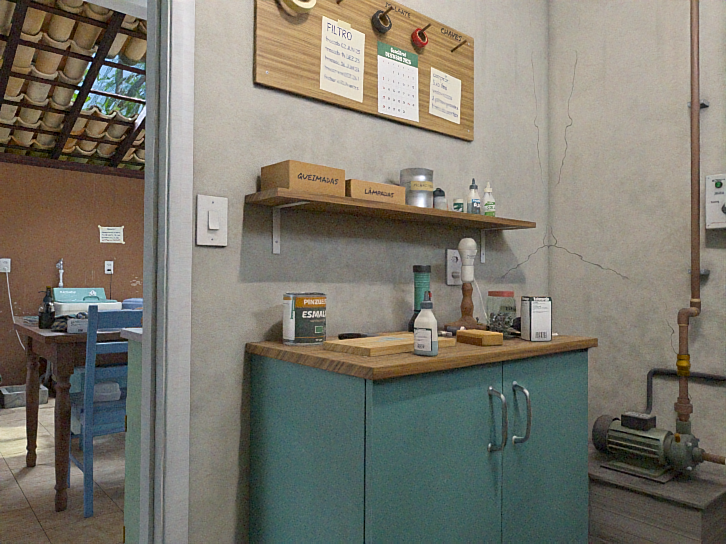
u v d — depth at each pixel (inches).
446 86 70.40
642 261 76.00
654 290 74.72
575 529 57.08
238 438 51.59
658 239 74.43
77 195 201.07
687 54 72.05
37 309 192.44
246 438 52.13
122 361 99.53
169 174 47.07
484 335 50.10
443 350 47.16
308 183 50.29
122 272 211.16
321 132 58.18
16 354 188.24
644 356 75.58
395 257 65.15
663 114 74.21
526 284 83.07
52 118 182.28
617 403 78.32
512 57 81.15
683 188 72.15
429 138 69.20
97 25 145.53
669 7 73.86
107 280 207.59
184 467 47.44
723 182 66.24
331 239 58.94
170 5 47.52
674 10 73.37
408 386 41.20
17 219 188.74
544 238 86.45
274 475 48.64
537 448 52.54
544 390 53.42
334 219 59.23
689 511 60.36
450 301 71.58
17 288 188.58
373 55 62.26
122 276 211.14
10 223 187.40
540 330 54.54
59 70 164.41
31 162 193.72
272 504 48.82
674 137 73.10
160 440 47.00
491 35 77.83
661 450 65.86
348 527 40.54
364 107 61.32
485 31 76.93
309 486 44.47
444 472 43.78
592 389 81.18
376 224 63.21
